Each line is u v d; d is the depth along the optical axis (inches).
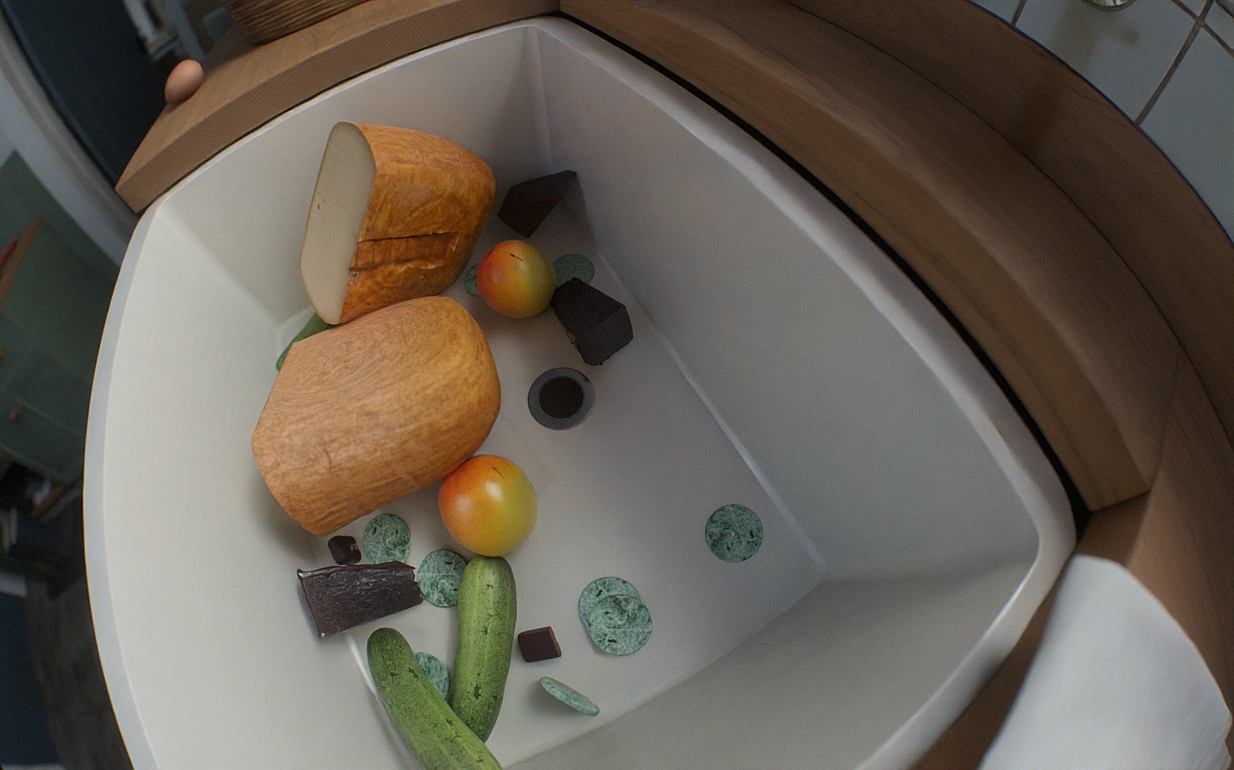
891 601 7.53
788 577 12.47
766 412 12.09
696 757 5.95
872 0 8.52
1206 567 2.39
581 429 14.87
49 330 19.53
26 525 16.47
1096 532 4.12
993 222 5.75
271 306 15.61
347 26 10.83
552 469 14.16
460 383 10.32
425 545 12.71
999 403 5.88
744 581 12.45
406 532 12.66
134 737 2.16
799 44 8.80
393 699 8.12
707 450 14.57
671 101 9.70
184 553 6.20
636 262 15.61
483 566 11.15
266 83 9.33
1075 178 6.27
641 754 7.08
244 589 7.69
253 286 14.27
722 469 14.25
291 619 8.85
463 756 7.11
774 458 12.85
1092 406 4.34
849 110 7.08
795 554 12.83
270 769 4.48
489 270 14.59
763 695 7.17
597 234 17.89
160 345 8.04
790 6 10.84
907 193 6.37
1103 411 4.15
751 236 9.11
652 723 8.63
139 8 73.49
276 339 16.19
